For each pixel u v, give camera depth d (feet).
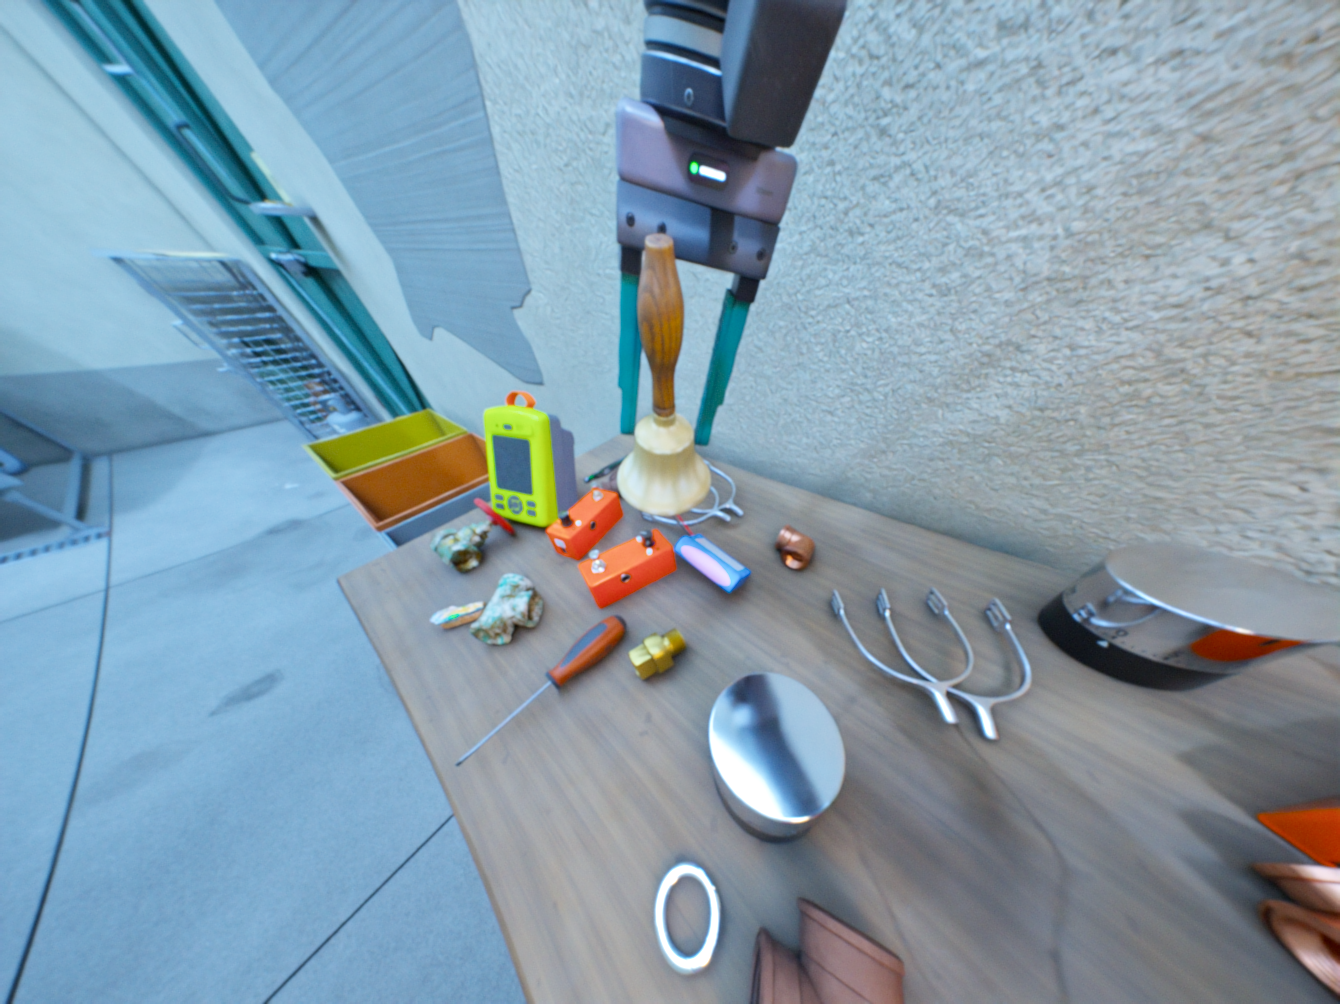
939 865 0.641
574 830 0.715
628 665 0.958
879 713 0.813
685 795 0.734
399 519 2.968
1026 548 1.144
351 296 5.308
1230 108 0.677
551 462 1.337
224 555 6.111
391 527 2.952
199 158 4.938
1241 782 0.715
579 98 1.304
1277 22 0.643
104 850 3.329
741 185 0.538
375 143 2.287
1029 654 0.887
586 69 1.244
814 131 0.947
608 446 1.955
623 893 0.647
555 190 1.572
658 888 0.646
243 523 6.780
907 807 0.694
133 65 5.194
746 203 0.551
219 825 3.302
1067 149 0.757
